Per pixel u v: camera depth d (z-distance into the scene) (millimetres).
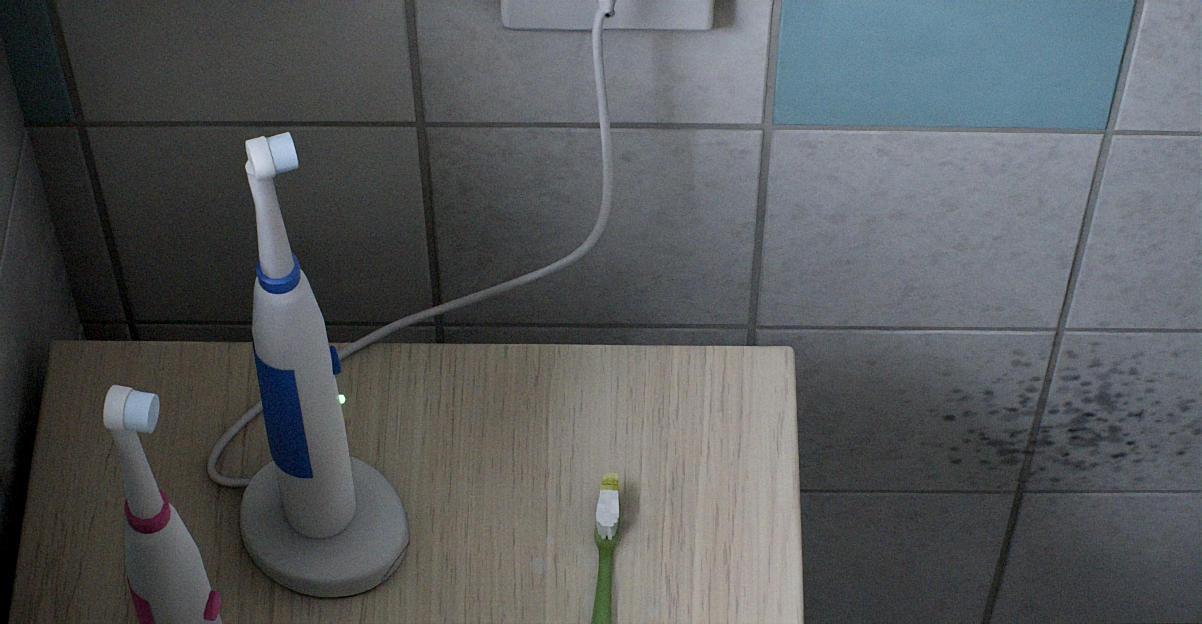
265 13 1040
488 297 1121
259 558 1036
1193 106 1081
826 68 1066
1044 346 1231
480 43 1055
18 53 1060
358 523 1039
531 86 1077
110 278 1192
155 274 1190
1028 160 1114
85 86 1079
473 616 1032
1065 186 1129
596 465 1074
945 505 1355
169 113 1093
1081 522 1368
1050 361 1244
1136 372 1249
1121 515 1362
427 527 1056
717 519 1059
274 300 907
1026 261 1175
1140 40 1047
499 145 1110
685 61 1063
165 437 1082
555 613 1033
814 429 1294
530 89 1079
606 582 1035
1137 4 1031
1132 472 1326
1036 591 1432
